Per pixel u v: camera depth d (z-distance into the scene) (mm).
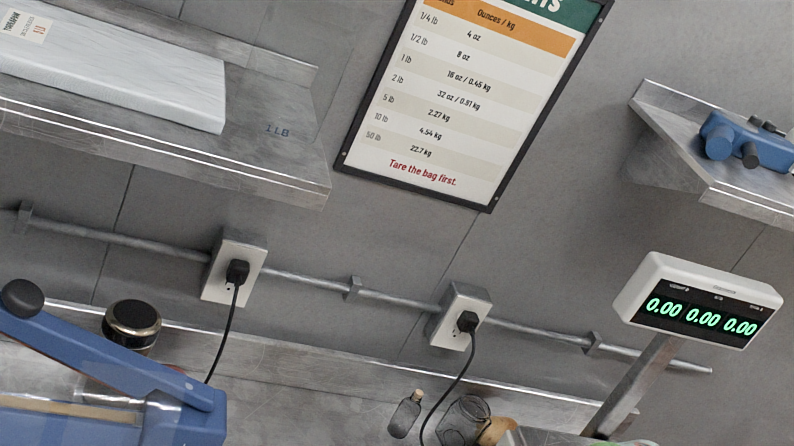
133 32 941
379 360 1385
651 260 1176
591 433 1368
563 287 1411
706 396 1674
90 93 807
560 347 1499
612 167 1278
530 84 1155
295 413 1320
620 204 1326
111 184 1119
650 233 1377
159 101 828
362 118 1126
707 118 1171
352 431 1342
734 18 1165
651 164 1213
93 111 794
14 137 1052
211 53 1032
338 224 1235
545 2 1086
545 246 1347
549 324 1458
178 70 906
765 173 1156
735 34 1181
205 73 931
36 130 770
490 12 1078
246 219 1196
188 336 1258
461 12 1070
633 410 1602
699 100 1229
